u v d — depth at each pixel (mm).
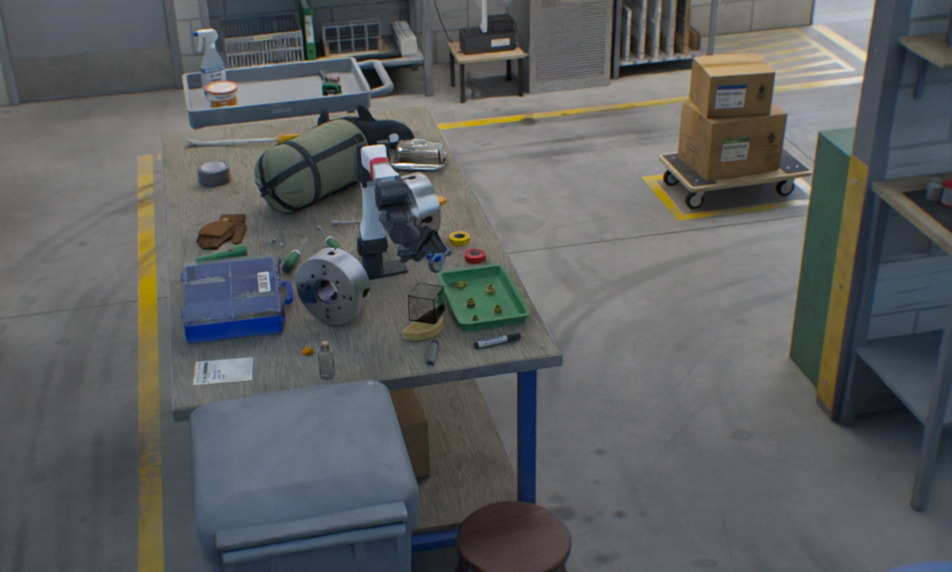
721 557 3784
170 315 3519
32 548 3895
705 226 5637
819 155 4277
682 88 7093
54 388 4649
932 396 3763
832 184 4214
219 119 4764
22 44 6976
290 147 3988
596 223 5689
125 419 4468
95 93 7193
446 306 3524
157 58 7171
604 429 4347
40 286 5313
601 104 6920
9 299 5225
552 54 6984
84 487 4145
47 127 6822
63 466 4245
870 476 4099
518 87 7017
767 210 5758
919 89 3781
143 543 3900
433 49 7488
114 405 4545
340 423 2909
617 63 7195
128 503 4068
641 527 3907
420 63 7513
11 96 7084
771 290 5136
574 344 4820
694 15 7750
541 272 5312
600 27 6976
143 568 3803
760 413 4408
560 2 6848
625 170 6171
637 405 4465
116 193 6085
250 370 3265
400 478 2744
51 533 3953
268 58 6940
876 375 4315
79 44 7042
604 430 4342
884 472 4115
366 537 2645
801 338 4589
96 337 4950
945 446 4227
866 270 4046
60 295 5243
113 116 6939
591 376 4629
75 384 4668
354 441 2848
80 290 5275
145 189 6116
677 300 5085
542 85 7061
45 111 7023
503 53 6934
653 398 4500
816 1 8368
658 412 4426
